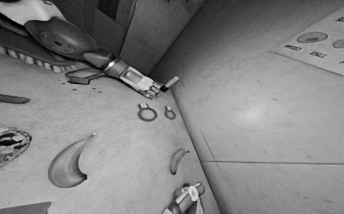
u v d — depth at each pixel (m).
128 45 0.689
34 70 0.180
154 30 0.637
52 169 0.109
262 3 0.301
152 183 0.179
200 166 0.292
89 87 0.230
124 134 0.208
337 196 0.142
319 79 0.182
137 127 0.241
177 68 0.604
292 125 0.192
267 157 0.207
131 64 0.855
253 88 0.260
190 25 0.619
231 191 0.239
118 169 0.161
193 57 0.505
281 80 0.222
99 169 0.146
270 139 0.211
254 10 0.315
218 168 0.275
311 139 0.171
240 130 0.258
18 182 0.101
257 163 0.217
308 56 0.197
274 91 0.226
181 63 0.582
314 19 0.207
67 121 0.161
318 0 0.209
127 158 0.181
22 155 0.113
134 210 0.141
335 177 0.147
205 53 0.442
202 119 0.361
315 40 0.195
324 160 0.157
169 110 0.388
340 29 0.176
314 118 0.175
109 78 0.296
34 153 0.119
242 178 0.229
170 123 0.341
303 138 0.178
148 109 0.311
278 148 0.198
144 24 0.591
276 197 0.184
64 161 0.118
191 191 0.104
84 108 0.191
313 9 0.212
